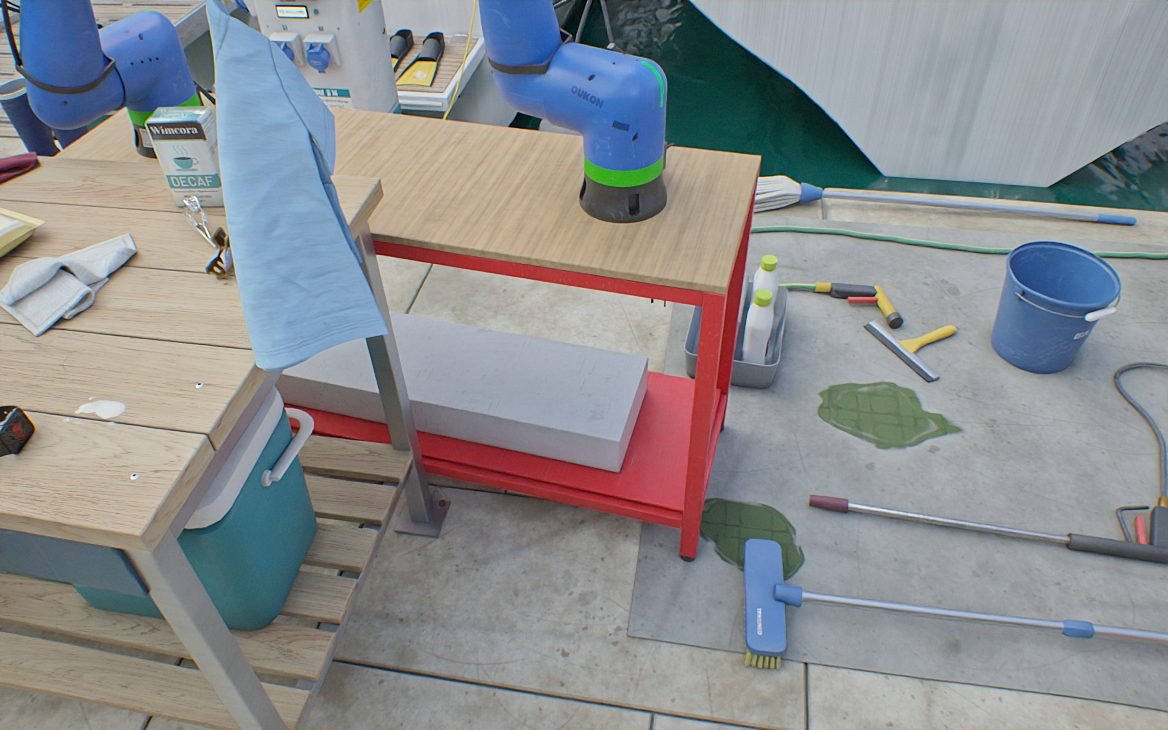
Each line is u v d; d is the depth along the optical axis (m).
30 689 1.346
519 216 1.444
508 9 1.273
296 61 2.403
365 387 1.838
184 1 4.522
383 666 1.623
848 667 1.585
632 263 1.331
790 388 2.149
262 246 0.866
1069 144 4.337
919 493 1.886
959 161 4.514
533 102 1.380
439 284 2.537
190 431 0.938
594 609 1.697
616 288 1.344
